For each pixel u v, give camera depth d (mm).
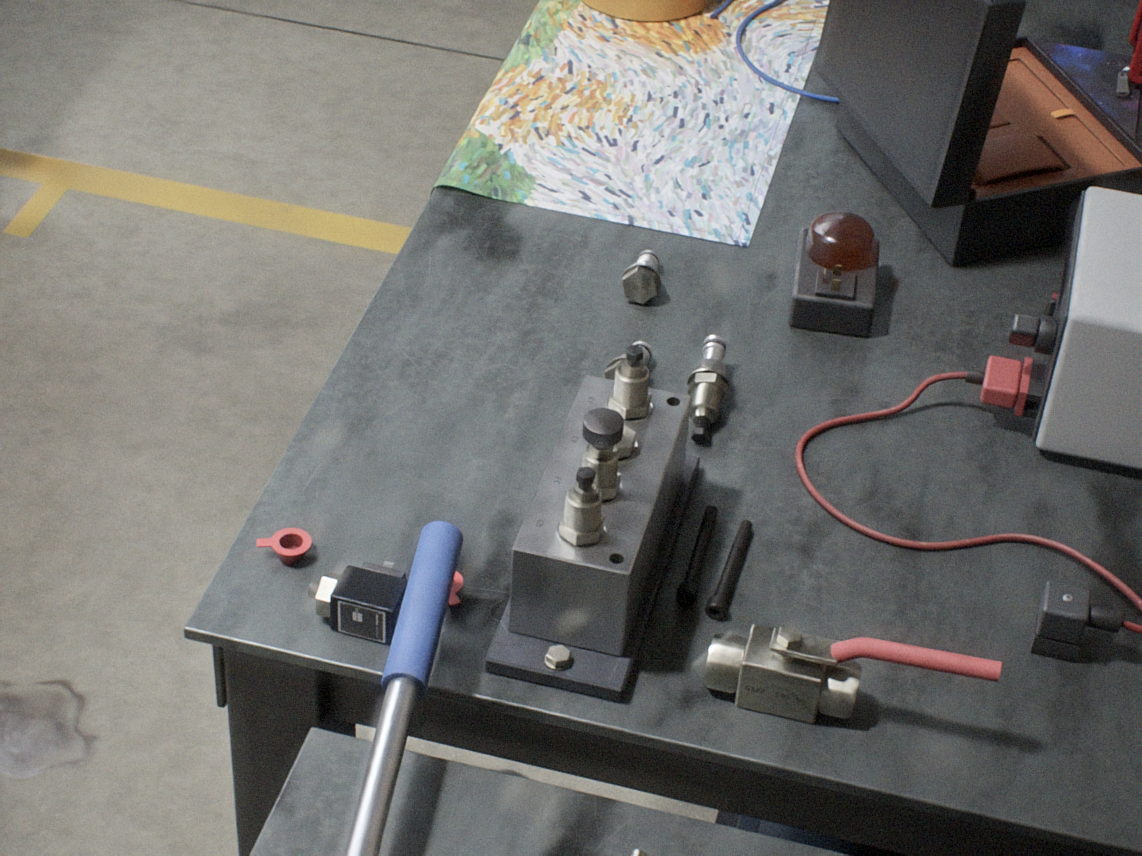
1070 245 1461
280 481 1380
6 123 3320
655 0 1846
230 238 3117
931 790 1209
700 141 1718
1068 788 1216
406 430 1426
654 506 1265
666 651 1282
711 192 1662
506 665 1252
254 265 3070
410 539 1345
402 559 1330
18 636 2486
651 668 1270
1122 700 1271
